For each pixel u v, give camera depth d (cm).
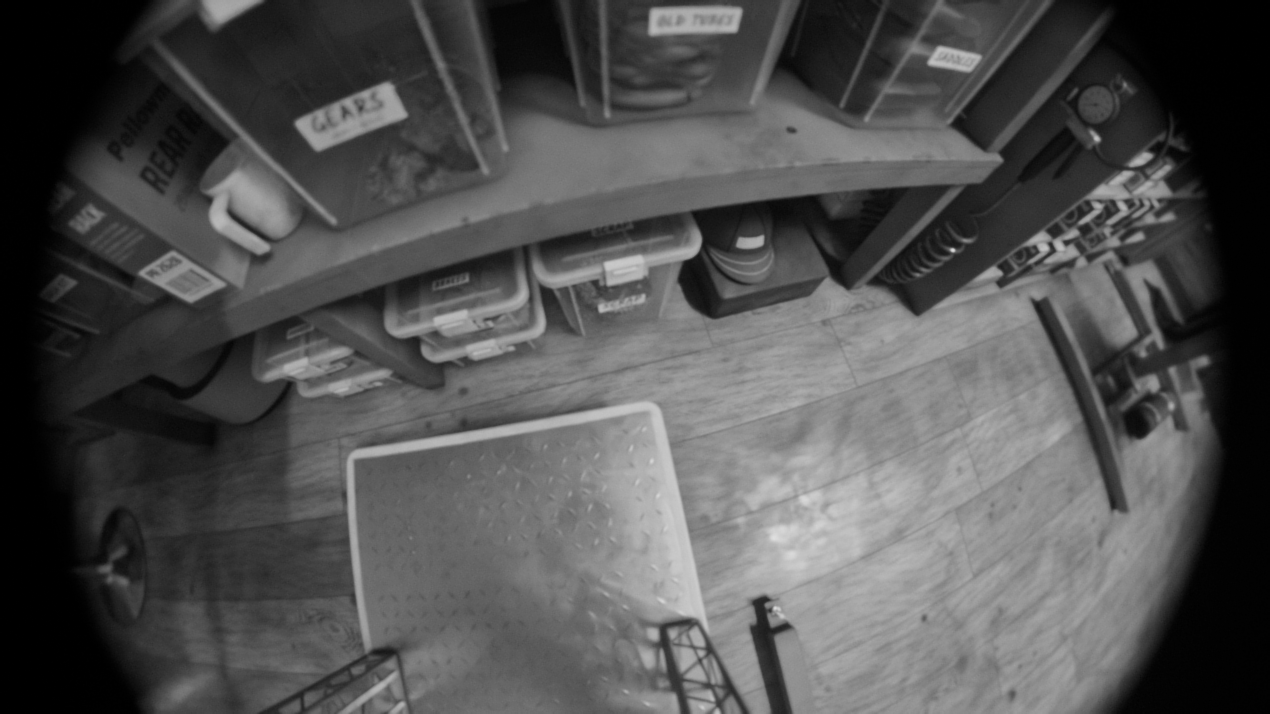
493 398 80.5
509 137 40.3
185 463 72.0
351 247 35.1
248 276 34.3
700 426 78.7
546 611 50.6
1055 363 83.9
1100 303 92.9
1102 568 61.3
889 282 91.8
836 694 58.4
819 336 86.0
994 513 70.1
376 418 78.5
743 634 64.1
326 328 46.9
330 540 68.5
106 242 18.7
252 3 11.9
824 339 85.7
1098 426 72.3
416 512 55.2
